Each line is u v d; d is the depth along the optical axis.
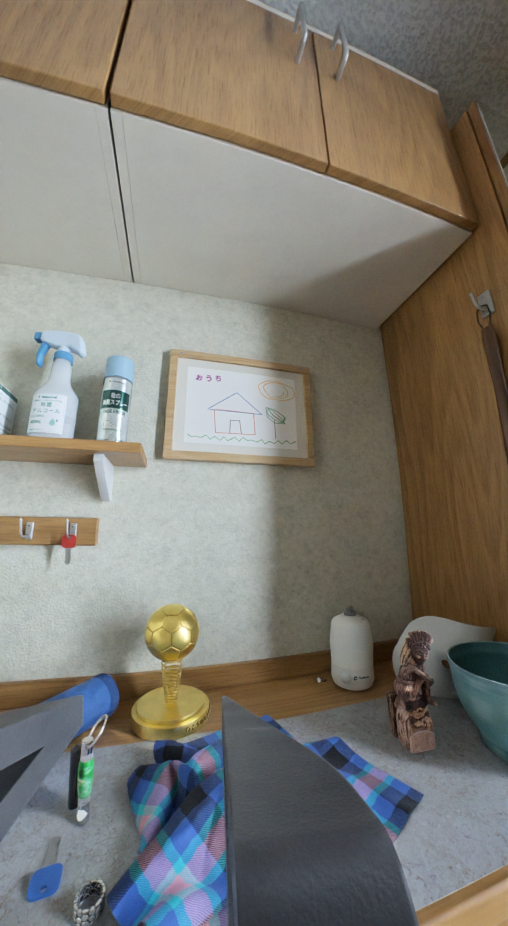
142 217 0.511
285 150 0.417
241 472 0.633
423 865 0.219
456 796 0.280
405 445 0.716
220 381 0.653
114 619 0.510
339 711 0.441
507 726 0.307
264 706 0.462
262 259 0.607
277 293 0.701
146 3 0.409
